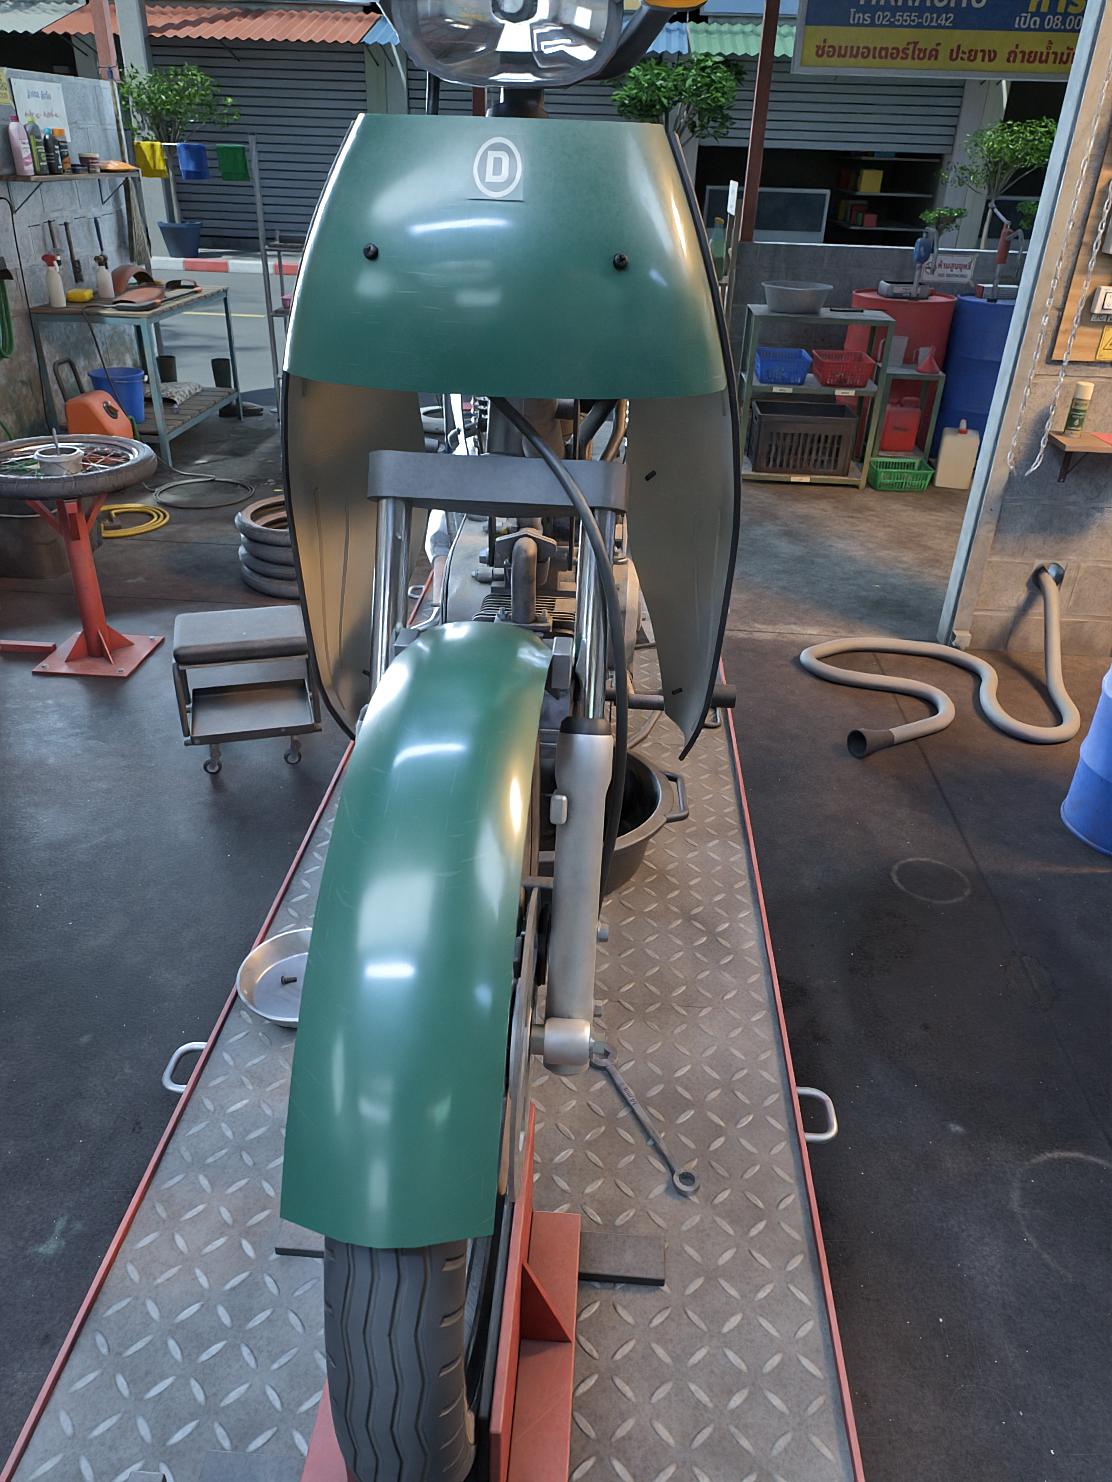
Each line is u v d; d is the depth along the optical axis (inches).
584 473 28.90
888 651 147.88
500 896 19.87
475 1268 32.38
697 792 61.93
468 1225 18.41
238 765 116.57
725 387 31.32
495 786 20.93
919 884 101.27
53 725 123.12
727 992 47.27
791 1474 30.13
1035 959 92.26
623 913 51.92
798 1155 39.70
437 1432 20.52
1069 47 218.97
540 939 31.41
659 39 506.48
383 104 556.65
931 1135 75.30
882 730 123.21
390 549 29.49
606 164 25.74
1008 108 676.16
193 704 120.37
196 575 166.26
